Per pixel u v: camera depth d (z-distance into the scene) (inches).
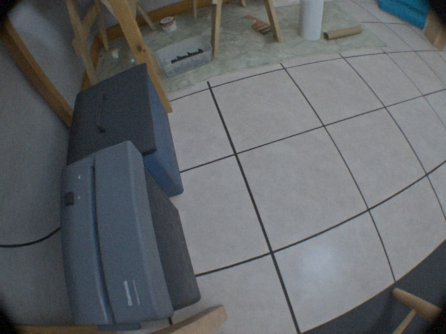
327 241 23.16
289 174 27.45
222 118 32.62
